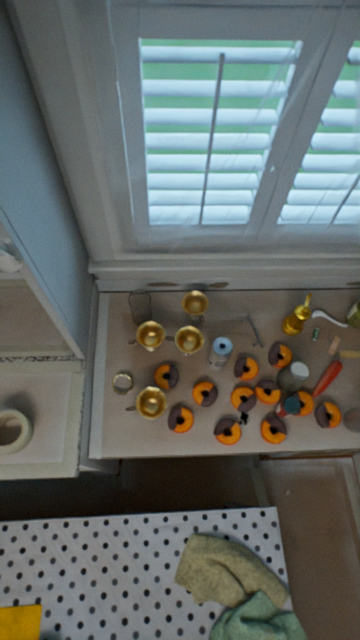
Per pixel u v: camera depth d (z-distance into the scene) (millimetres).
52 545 1003
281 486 1739
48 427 959
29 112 623
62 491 1701
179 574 978
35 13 537
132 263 1120
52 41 572
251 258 1141
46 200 709
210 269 1126
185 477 1744
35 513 1657
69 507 1672
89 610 942
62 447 938
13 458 922
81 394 1001
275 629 902
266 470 1769
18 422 963
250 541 1021
